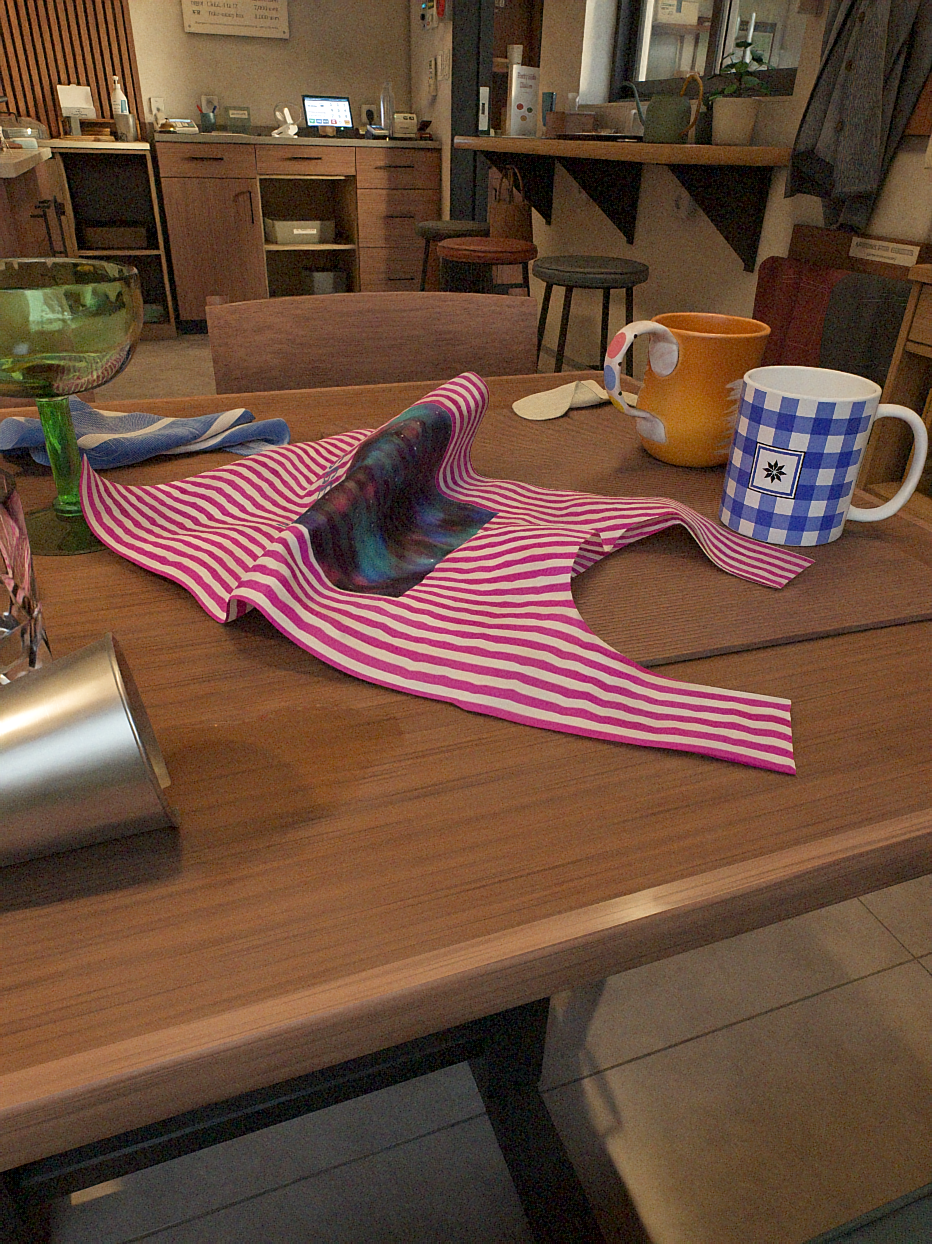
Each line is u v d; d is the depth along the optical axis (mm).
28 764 268
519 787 339
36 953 265
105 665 282
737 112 2041
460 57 4038
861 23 1633
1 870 294
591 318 3172
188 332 4430
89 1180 764
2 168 1783
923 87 1719
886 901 1230
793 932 1177
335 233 4865
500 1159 906
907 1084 991
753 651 434
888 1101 973
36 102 4142
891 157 1838
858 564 518
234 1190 872
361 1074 831
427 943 272
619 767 351
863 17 1621
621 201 2762
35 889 287
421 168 4371
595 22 2914
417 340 1014
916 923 1197
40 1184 743
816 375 555
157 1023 246
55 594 466
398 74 4607
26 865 296
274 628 441
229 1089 249
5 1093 227
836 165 1746
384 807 327
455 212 4375
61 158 3908
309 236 4436
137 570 494
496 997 274
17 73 4053
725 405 622
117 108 4139
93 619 444
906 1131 944
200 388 3532
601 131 2734
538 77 3111
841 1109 963
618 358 596
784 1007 1075
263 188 4636
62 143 3728
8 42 3987
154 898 285
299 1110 823
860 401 492
